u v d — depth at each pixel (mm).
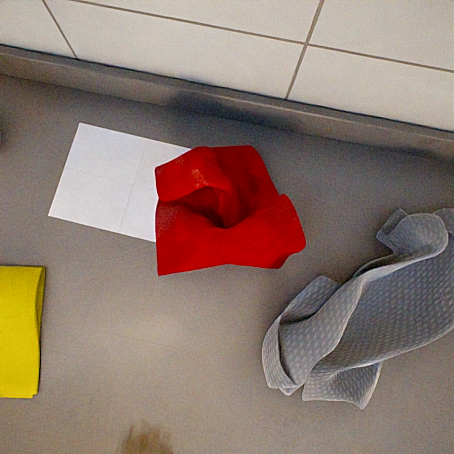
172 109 461
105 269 424
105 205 438
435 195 444
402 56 313
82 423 394
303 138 456
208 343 410
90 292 419
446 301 380
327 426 396
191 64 386
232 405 399
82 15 346
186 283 422
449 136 405
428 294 398
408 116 397
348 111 412
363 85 362
